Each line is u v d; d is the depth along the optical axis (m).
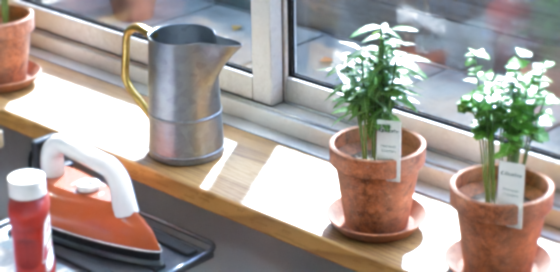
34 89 2.446
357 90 1.845
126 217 2.013
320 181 2.084
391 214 1.892
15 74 2.436
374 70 1.794
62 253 2.048
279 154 2.176
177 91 2.097
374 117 1.844
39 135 2.311
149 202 2.499
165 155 2.139
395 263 1.848
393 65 1.832
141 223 2.006
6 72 2.424
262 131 2.261
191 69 2.087
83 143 2.053
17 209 1.858
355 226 1.913
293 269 2.288
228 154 2.179
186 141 2.124
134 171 2.164
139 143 2.223
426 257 1.862
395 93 1.831
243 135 2.247
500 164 1.708
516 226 1.728
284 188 2.064
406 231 1.887
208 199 2.061
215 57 2.082
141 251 2.006
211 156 2.149
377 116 1.850
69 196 2.061
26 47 2.438
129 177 2.017
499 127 1.748
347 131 1.942
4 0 2.407
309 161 2.151
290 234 1.961
